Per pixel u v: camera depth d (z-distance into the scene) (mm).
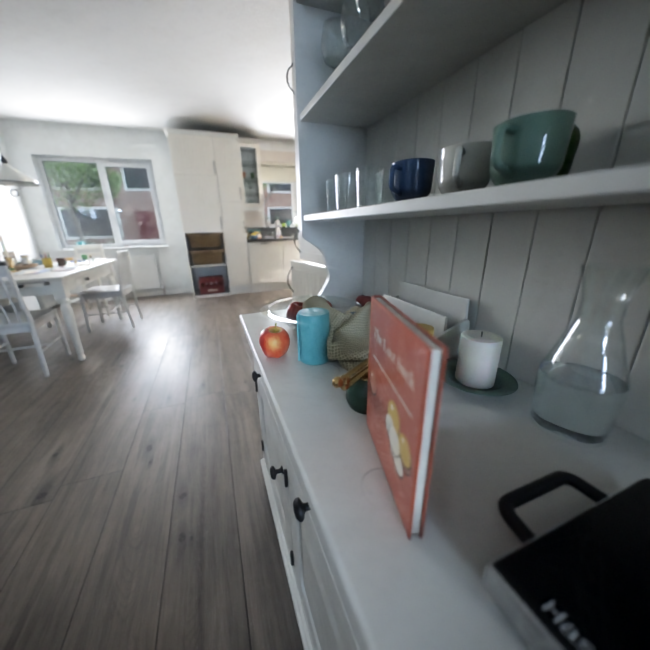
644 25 352
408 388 264
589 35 401
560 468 360
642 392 398
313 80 848
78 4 1905
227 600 864
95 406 1847
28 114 3630
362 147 956
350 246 1046
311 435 429
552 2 420
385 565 262
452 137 635
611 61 384
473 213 591
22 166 3946
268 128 4363
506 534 286
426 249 757
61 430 1630
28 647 777
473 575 253
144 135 4309
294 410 488
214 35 2244
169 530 1071
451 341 635
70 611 848
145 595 881
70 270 2576
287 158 5097
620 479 343
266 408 906
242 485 1251
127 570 948
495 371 514
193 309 4053
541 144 319
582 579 214
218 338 2948
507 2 418
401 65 575
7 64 2555
